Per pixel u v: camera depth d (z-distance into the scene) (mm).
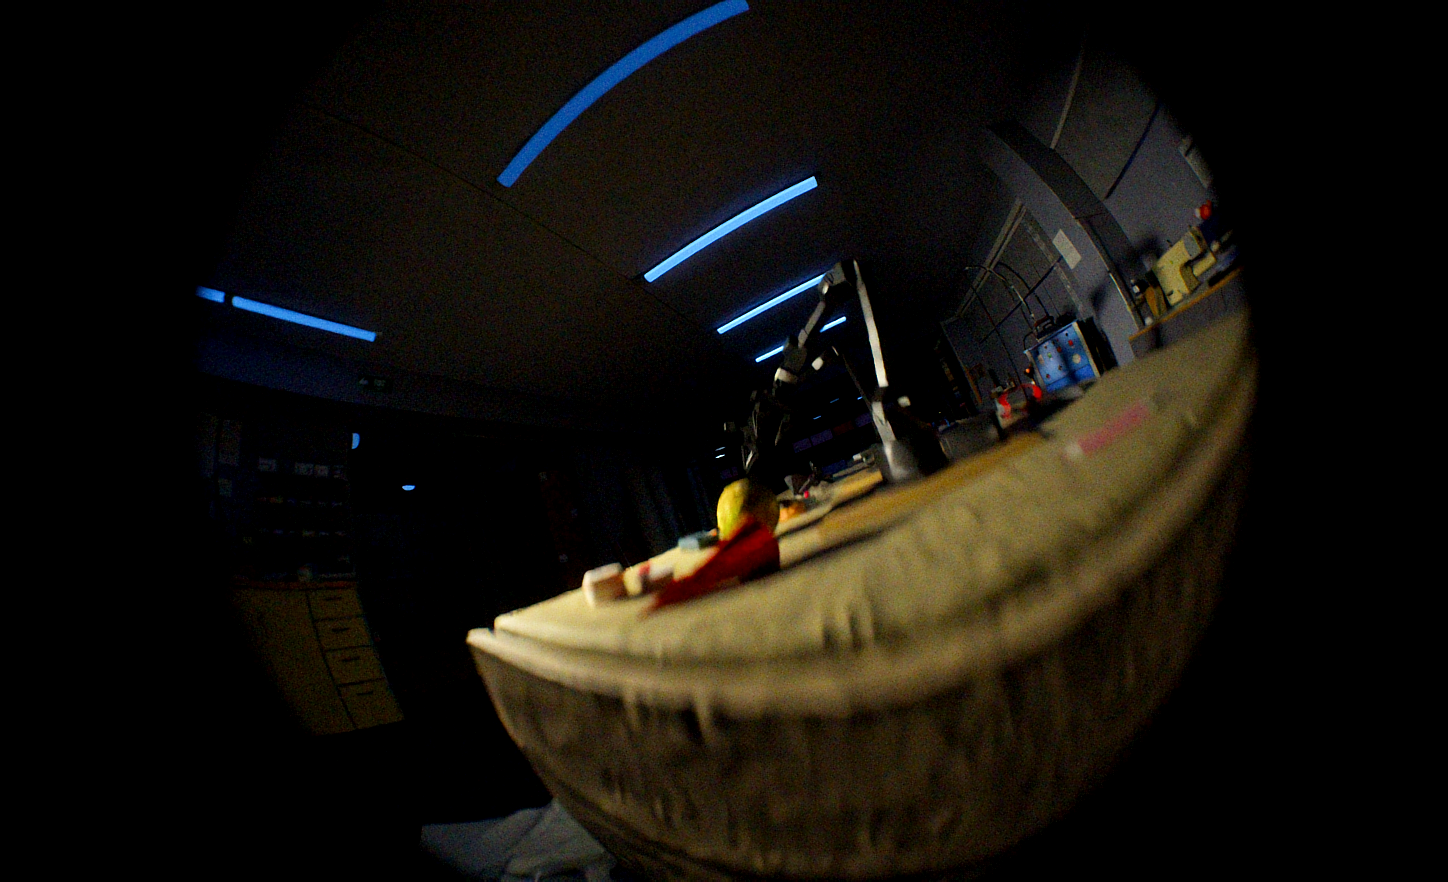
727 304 2436
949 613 137
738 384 4395
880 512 396
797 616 205
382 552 1997
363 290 848
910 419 518
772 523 545
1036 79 490
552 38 447
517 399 2443
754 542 350
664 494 3972
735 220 1569
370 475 2581
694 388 3982
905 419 552
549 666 210
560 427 2803
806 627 183
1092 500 111
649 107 855
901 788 73
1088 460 158
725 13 509
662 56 658
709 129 1028
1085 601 63
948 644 108
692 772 130
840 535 404
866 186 1540
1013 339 2485
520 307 1625
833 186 1508
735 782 116
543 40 440
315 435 896
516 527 3025
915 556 220
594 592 397
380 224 667
